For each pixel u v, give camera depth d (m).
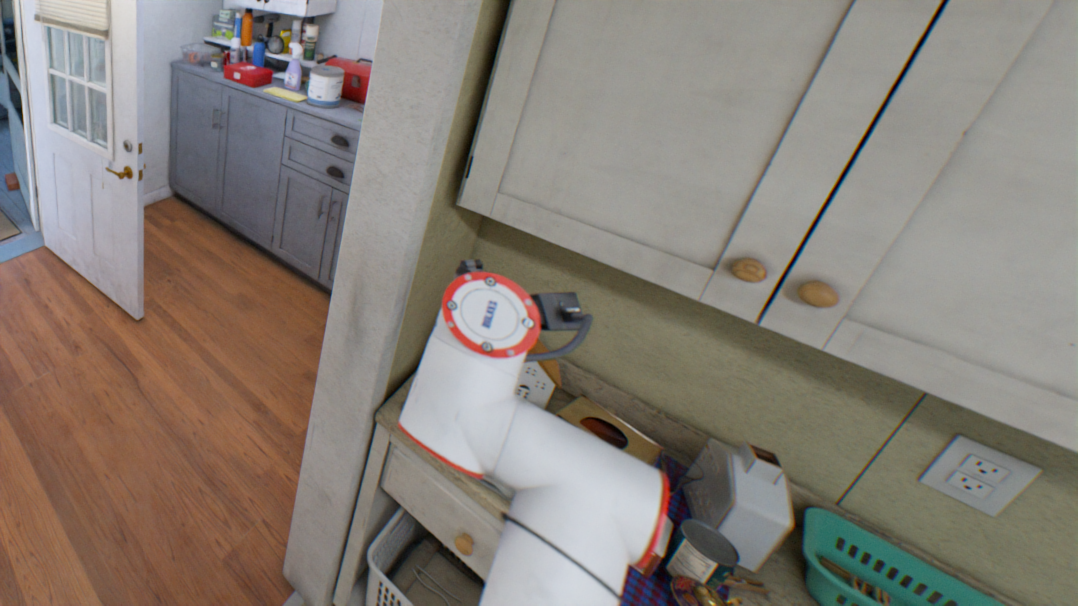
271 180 2.924
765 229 0.708
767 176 0.696
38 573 1.625
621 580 0.392
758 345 0.959
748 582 0.866
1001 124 0.555
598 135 0.842
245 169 3.095
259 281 2.939
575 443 0.435
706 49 0.721
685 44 0.737
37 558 1.663
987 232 0.576
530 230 0.949
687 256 0.785
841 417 0.895
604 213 0.858
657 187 0.796
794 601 0.850
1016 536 0.778
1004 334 0.581
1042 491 0.752
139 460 1.965
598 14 0.809
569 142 0.876
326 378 1.271
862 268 0.647
